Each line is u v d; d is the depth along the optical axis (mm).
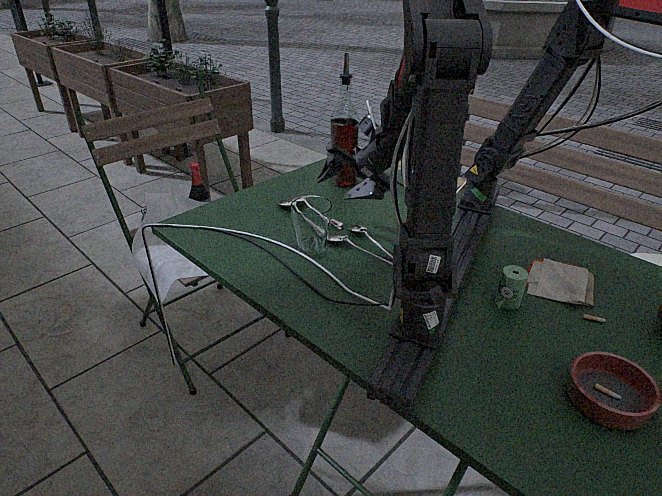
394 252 652
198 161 2333
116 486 1248
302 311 767
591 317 749
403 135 620
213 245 929
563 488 518
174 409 1460
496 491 1247
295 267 869
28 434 1375
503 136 884
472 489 1252
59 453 1326
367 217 1027
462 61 511
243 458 1325
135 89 2463
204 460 1317
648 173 1288
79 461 1308
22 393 1502
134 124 1393
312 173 1217
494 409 608
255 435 1386
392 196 668
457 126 546
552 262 856
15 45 3667
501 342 711
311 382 1557
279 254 905
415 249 609
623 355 689
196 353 1515
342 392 1165
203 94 1542
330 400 1496
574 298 778
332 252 912
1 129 3603
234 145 3327
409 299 645
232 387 1537
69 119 3496
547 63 776
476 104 1584
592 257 905
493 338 718
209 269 867
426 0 531
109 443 1356
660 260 1206
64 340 1706
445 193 582
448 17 554
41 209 2533
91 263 2115
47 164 3039
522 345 706
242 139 2474
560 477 529
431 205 587
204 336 1731
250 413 1454
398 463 1316
